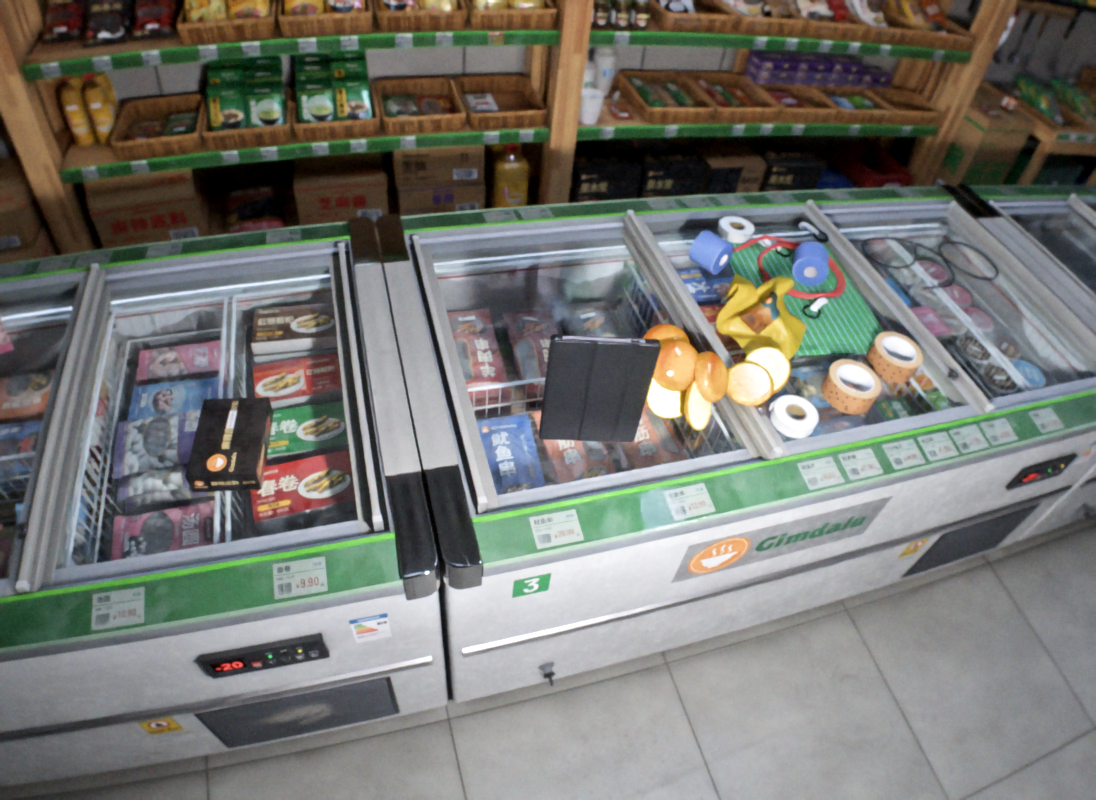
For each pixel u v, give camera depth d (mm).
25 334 1461
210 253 1517
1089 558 2218
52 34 2029
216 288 1545
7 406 1418
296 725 1445
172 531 1240
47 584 985
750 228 1771
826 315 1598
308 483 1273
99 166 2240
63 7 2053
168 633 972
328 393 1479
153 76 2474
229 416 1193
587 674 1807
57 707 1118
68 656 1000
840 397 1374
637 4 2427
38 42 2093
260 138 2383
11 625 912
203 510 1282
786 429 1323
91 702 1136
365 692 1407
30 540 985
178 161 2327
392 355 1358
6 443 1366
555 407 1226
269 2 2211
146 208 2443
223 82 2397
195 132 2294
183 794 1482
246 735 1417
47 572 999
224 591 1000
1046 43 3552
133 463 1286
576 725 1713
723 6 2626
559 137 2691
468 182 2814
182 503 1400
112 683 1103
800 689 1831
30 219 2217
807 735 1745
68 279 1418
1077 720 1813
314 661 1241
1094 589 2132
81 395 1241
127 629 943
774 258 1733
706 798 1618
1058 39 3550
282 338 1519
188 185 2462
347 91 2481
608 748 1681
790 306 1605
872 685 1854
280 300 1625
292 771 1557
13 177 2233
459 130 2606
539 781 1611
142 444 1311
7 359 1492
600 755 1668
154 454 1310
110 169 2262
